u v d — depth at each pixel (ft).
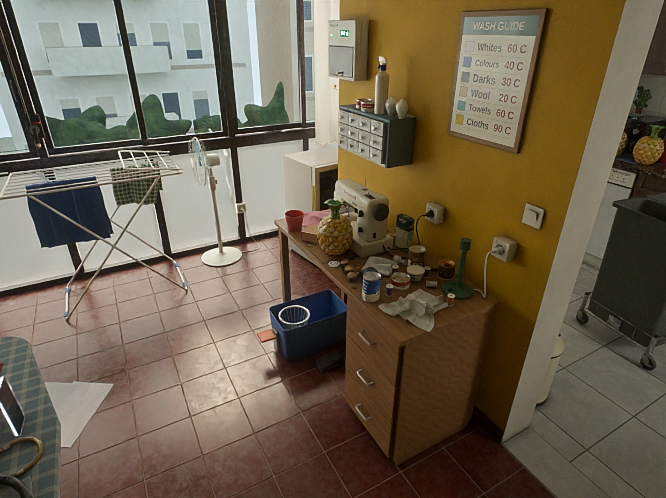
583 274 11.173
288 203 11.696
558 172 4.755
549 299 5.419
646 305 7.813
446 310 5.557
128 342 8.687
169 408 7.180
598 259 11.345
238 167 11.788
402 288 5.967
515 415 6.417
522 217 5.318
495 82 5.175
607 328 9.147
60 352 8.405
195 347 8.562
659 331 7.844
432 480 6.047
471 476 6.102
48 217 8.616
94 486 5.939
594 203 4.990
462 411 6.566
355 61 7.349
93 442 6.576
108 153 10.040
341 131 7.664
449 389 6.086
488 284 6.091
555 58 4.493
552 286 5.316
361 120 7.006
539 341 5.777
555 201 4.867
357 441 6.621
